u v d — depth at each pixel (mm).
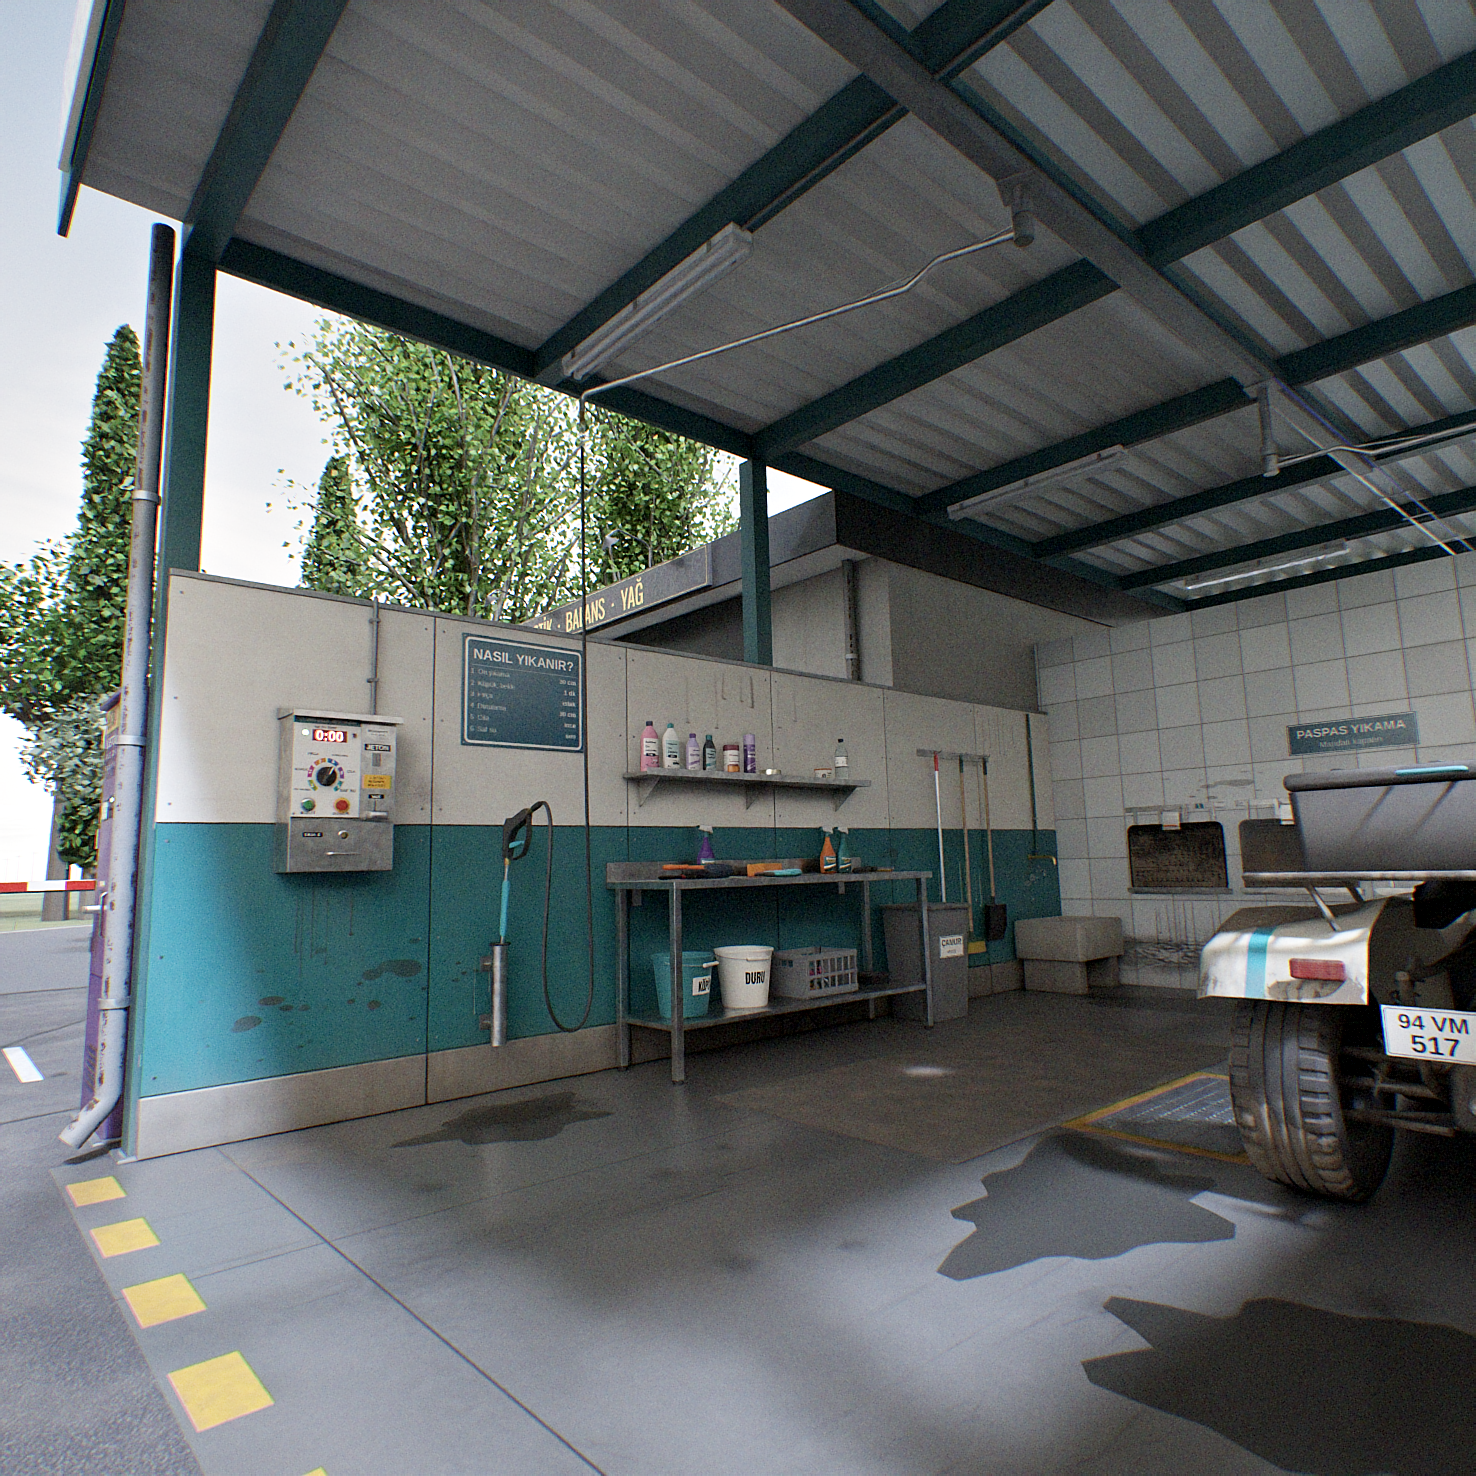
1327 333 4612
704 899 4827
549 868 3609
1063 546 7349
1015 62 3019
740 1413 1588
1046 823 7113
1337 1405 1566
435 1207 2602
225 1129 3272
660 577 7295
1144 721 6731
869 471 6162
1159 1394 1611
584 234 3787
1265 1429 1506
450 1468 1462
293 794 3400
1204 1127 3195
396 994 3731
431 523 11747
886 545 6279
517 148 3314
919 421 5459
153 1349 1857
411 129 3192
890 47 2715
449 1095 3811
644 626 8130
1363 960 2183
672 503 13699
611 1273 2149
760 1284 2073
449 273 4016
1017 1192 2598
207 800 3369
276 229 3681
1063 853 7129
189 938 3280
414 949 3800
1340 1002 2187
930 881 6088
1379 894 5579
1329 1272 2058
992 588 7088
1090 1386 1641
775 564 6358
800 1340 1826
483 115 3145
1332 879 2224
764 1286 2063
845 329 4518
